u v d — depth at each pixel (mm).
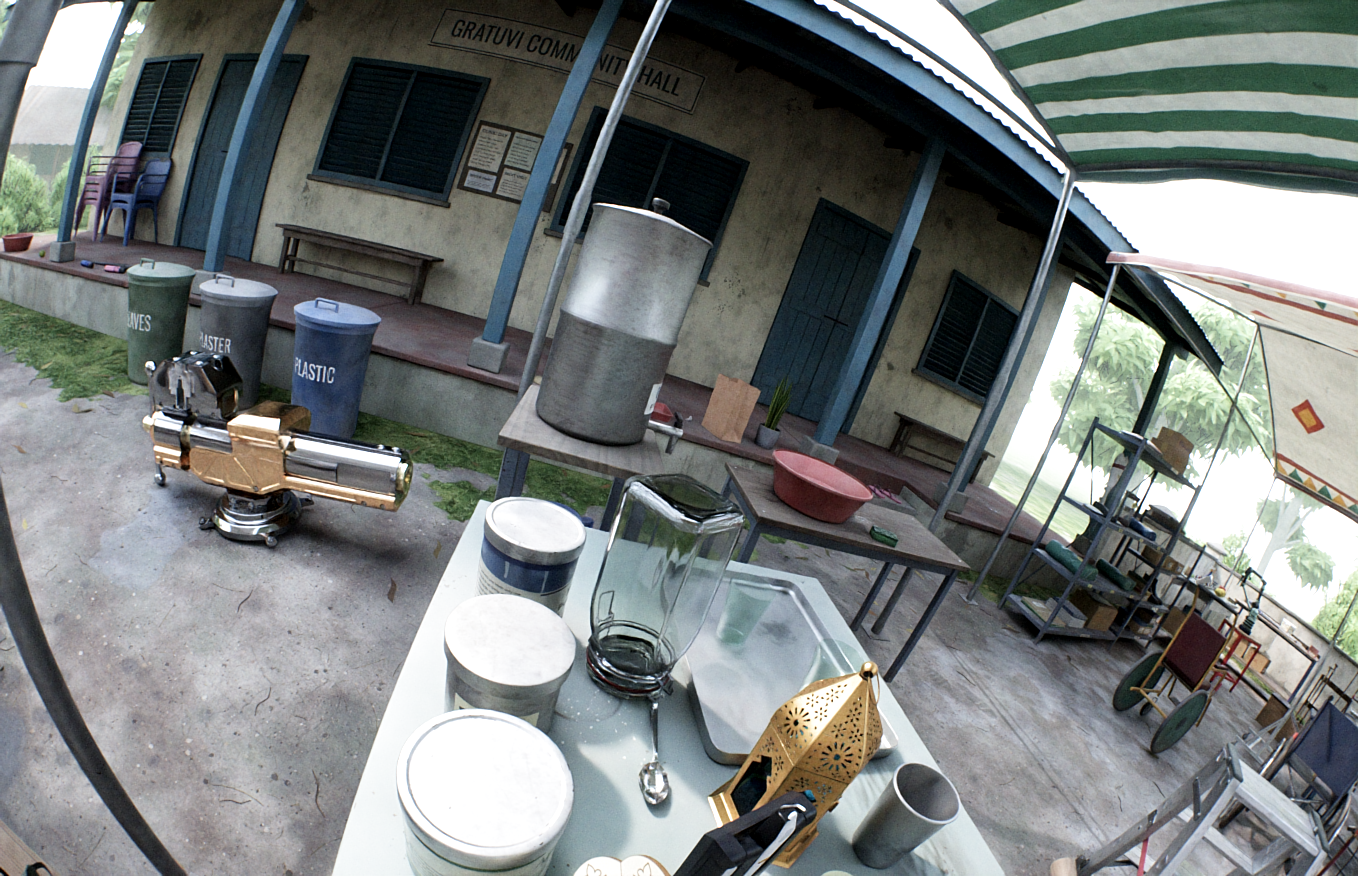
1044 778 1585
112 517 978
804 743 331
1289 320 1805
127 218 2435
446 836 202
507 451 813
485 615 387
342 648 1159
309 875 592
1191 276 2181
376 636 1262
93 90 1122
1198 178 1065
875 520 1916
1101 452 14053
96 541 862
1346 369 2051
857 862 372
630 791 388
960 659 2376
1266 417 10925
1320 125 443
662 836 354
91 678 565
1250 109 654
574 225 1460
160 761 566
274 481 1316
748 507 1613
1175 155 1136
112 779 253
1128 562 4431
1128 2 734
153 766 544
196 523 1222
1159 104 980
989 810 1372
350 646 1180
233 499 1284
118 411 1403
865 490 1797
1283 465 3834
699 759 449
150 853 285
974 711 1950
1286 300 1490
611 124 1360
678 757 443
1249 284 1515
